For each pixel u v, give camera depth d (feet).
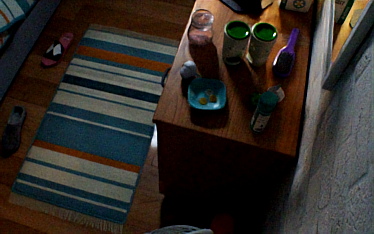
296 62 4.228
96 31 7.743
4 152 6.386
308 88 4.077
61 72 7.241
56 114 6.769
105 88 7.083
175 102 3.897
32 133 6.590
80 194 6.090
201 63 4.149
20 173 6.203
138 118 6.814
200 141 4.000
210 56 4.202
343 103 2.702
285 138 3.761
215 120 3.820
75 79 7.149
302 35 4.431
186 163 4.604
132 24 7.904
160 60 7.451
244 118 3.847
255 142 3.724
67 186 6.139
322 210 2.549
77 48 7.514
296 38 4.332
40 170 6.242
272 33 3.837
